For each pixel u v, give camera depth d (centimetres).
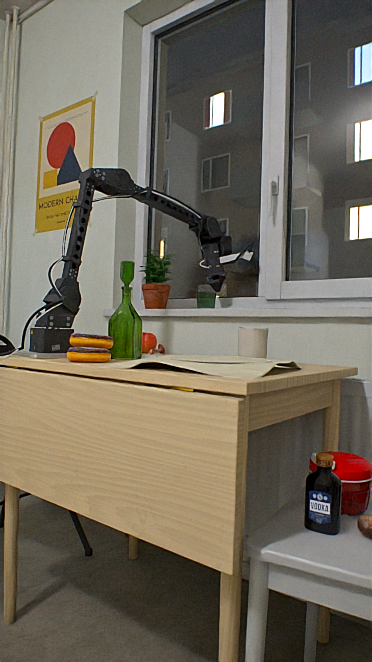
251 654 76.4
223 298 173.2
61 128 217.2
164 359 92.7
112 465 88.5
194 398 77.0
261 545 76.6
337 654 113.9
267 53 164.3
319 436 129.3
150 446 82.6
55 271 216.9
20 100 239.9
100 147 200.0
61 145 216.8
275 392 91.4
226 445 72.9
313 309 135.9
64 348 122.4
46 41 227.4
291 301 156.3
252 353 126.1
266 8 165.0
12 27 245.9
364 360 129.4
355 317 128.6
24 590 138.2
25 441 106.2
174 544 78.7
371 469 91.4
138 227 201.1
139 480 84.1
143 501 83.3
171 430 79.8
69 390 96.9
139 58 202.2
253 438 142.4
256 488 141.0
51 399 100.6
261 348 126.5
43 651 111.7
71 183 211.2
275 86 159.6
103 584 143.4
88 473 92.6
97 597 136.1
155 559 160.7
